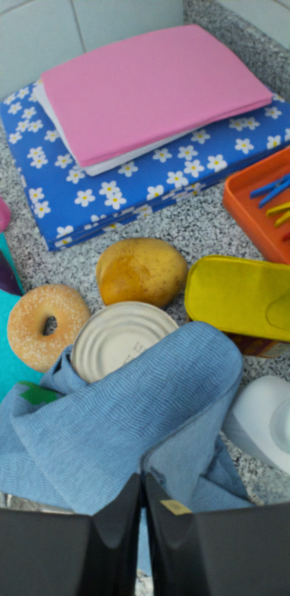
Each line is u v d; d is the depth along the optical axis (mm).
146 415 197
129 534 69
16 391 249
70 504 206
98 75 369
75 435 200
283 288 244
